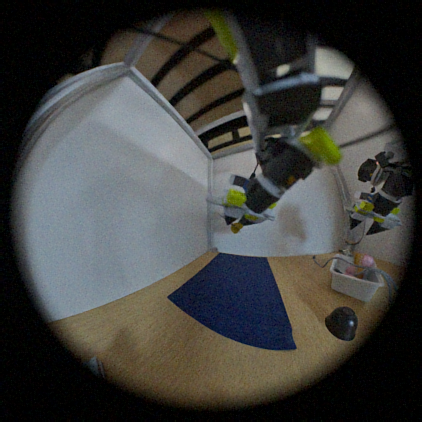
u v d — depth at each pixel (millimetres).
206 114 909
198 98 633
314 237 291
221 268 356
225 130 1155
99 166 97
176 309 124
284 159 69
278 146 68
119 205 158
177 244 355
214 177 714
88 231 78
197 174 556
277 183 88
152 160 253
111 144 111
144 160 223
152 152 247
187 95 569
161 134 269
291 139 51
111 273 102
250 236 507
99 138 75
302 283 144
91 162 76
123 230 163
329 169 247
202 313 121
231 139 1089
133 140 169
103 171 110
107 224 124
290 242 371
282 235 405
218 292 199
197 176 555
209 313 121
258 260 395
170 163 339
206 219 634
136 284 151
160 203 295
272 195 99
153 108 192
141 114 159
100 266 84
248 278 257
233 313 118
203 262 426
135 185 203
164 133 283
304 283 139
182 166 417
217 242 617
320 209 289
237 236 550
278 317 76
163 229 298
